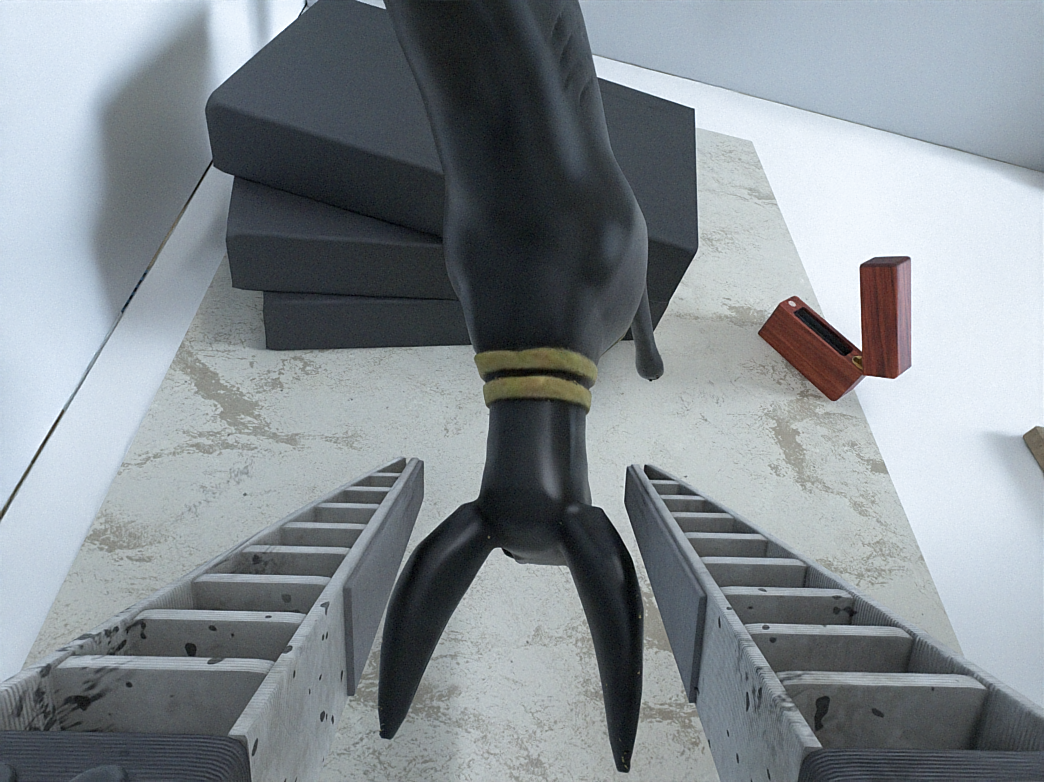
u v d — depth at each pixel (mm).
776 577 88
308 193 293
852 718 62
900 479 376
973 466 399
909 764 51
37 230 241
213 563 82
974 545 358
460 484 302
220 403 298
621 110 352
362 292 312
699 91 662
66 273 265
